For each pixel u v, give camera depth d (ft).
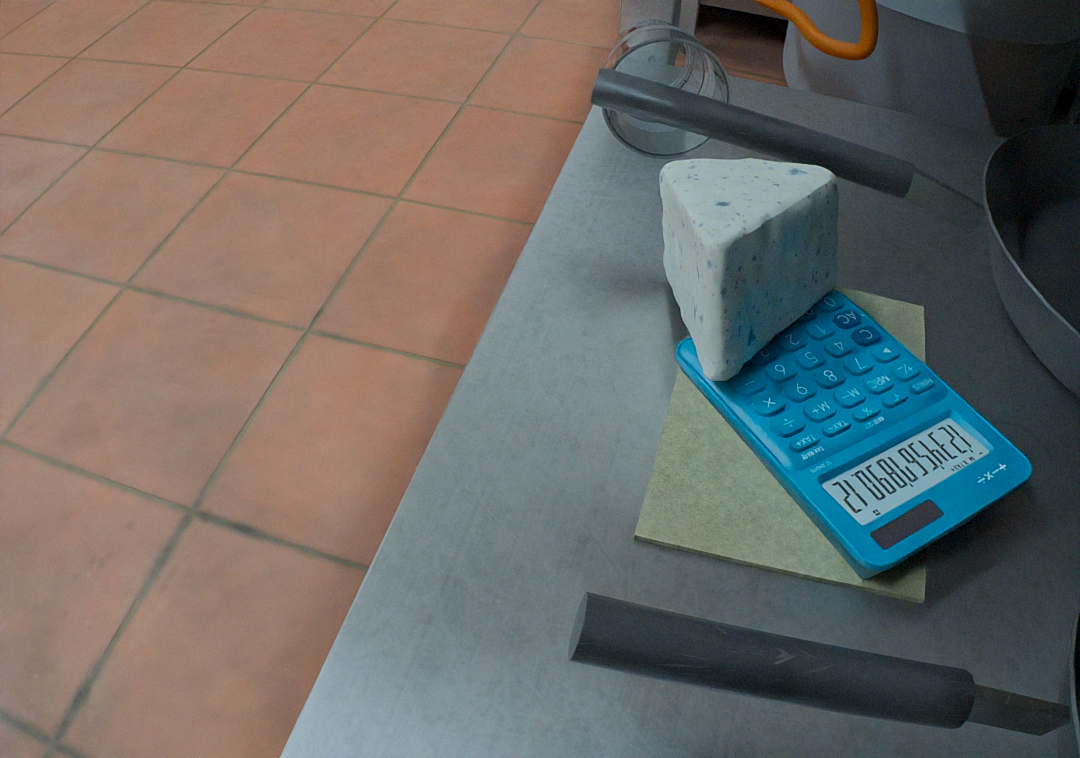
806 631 1.075
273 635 1.832
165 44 3.805
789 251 1.269
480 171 3.040
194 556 1.964
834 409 1.234
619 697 1.018
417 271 2.669
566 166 1.788
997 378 1.386
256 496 2.090
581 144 1.847
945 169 1.828
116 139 3.228
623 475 1.253
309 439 2.216
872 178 1.484
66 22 4.064
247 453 2.181
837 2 2.510
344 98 3.402
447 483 1.241
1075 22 2.274
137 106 3.404
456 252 2.733
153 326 2.497
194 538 1.999
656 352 1.423
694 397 1.341
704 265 1.160
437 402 2.308
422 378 2.366
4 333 2.473
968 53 2.320
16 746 1.601
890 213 1.703
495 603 1.109
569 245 1.610
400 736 0.980
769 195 1.252
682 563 1.151
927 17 2.302
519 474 1.253
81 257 2.722
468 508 1.212
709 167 1.377
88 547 1.966
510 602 1.110
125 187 2.996
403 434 2.232
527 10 3.987
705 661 0.821
